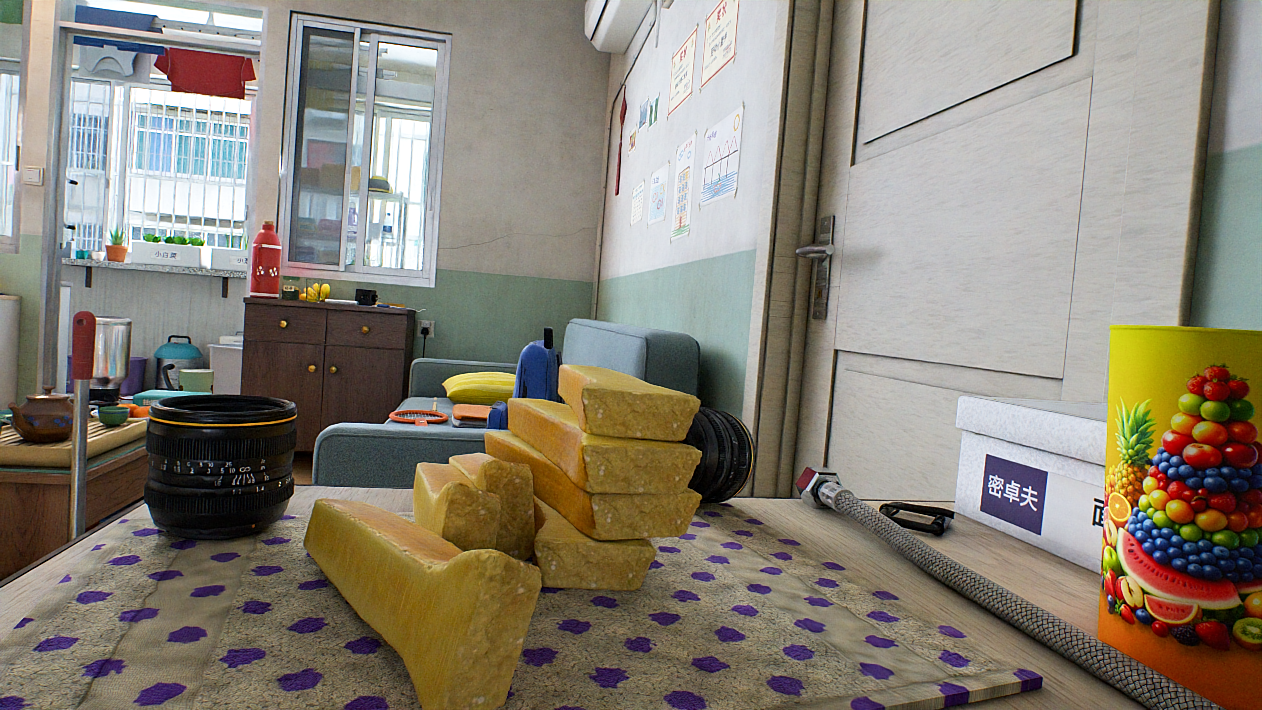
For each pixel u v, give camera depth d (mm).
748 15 1650
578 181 3779
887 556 361
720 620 258
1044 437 391
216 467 286
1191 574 229
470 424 2244
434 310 3672
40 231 3286
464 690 175
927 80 1068
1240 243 522
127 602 232
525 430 363
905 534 358
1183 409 230
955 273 972
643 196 2685
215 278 5197
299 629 224
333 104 3537
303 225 3544
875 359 1171
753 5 1621
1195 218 552
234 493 290
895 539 360
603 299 3446
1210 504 224
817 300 1365
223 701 181
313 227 3553
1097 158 749
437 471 328
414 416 2645
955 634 261
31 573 257
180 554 277
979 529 427
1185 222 555
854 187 1264
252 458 294
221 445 285
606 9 2910
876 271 1174
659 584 289
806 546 368
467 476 319
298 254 3548
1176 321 558
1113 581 255
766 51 1522
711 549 339
